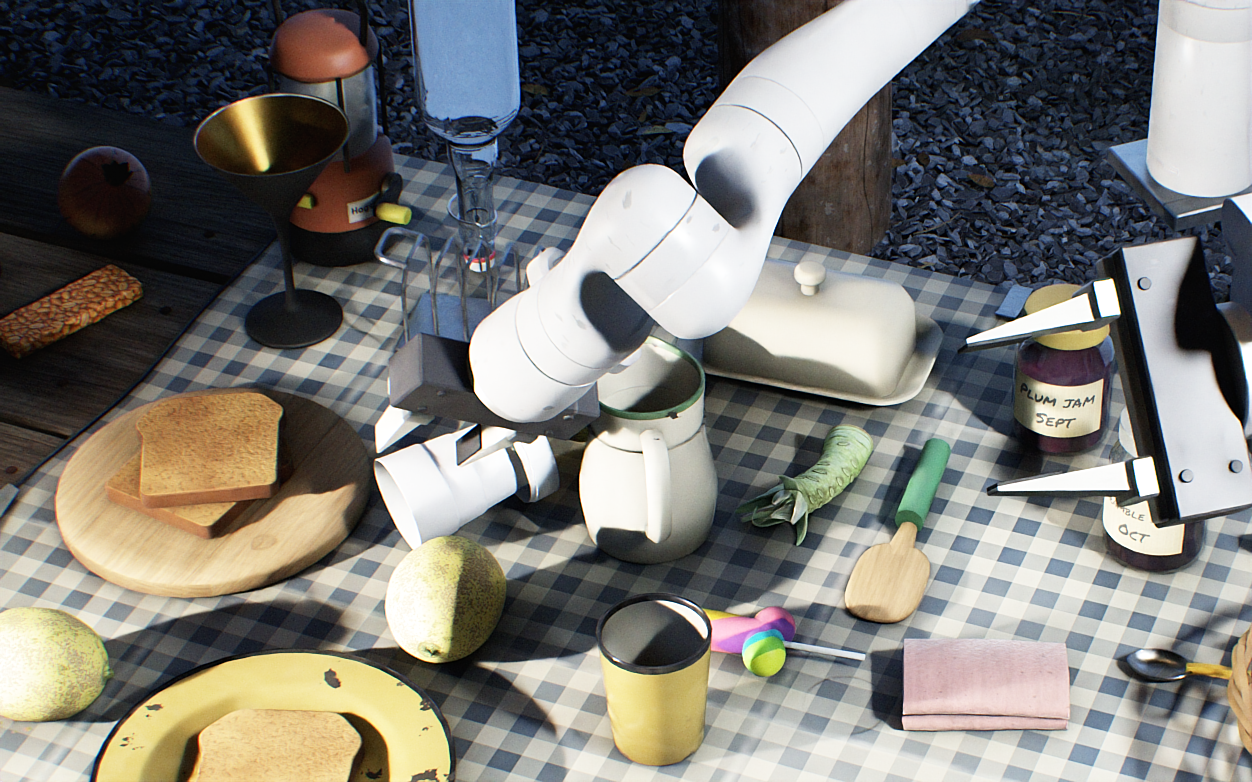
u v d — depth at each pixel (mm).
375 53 2124
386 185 2176
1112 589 1918
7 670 1750
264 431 1967
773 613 1849
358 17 2132
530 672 1844
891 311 2064
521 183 2301
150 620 1877
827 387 2075
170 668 1841
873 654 1864
